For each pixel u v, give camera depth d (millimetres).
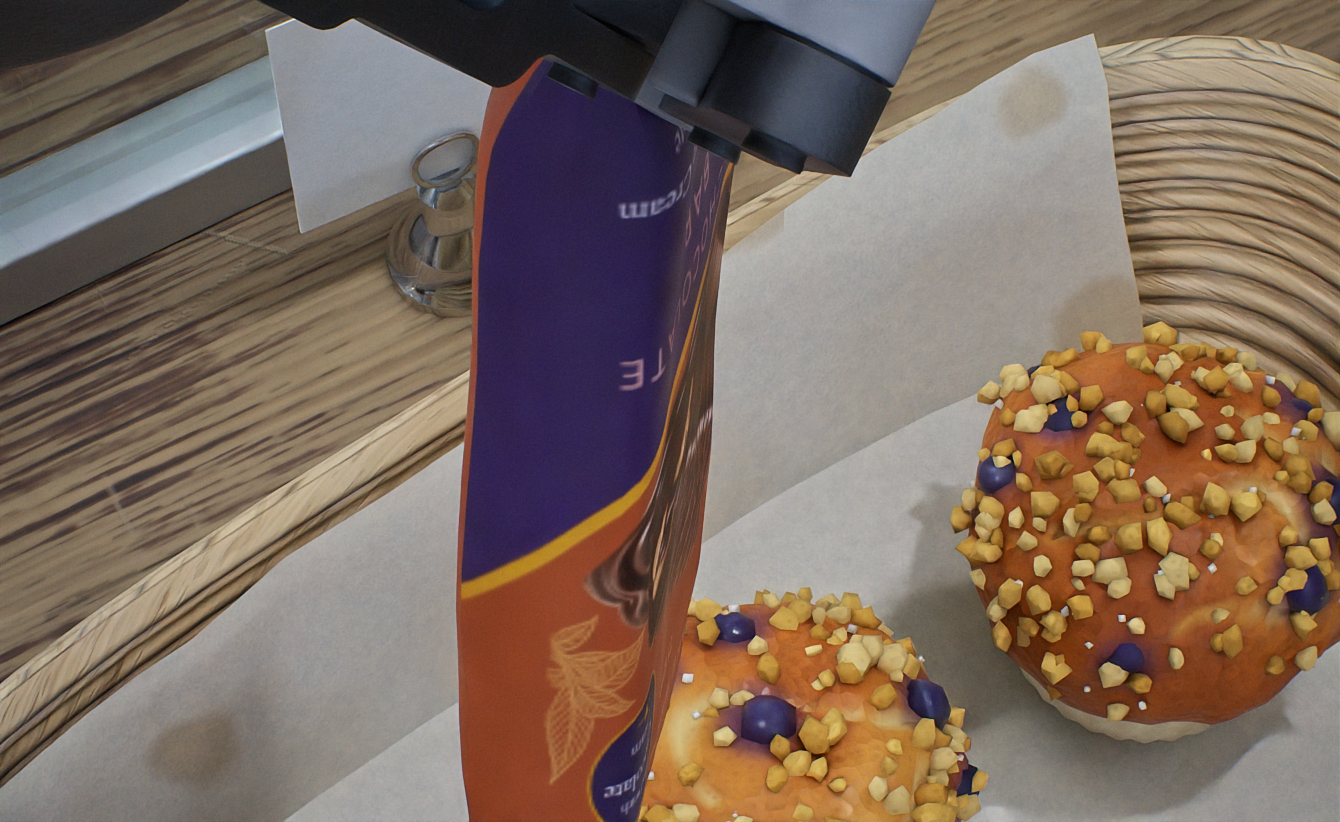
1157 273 696
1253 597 600
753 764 579
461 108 681
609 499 400
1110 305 686
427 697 654
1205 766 654
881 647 593
